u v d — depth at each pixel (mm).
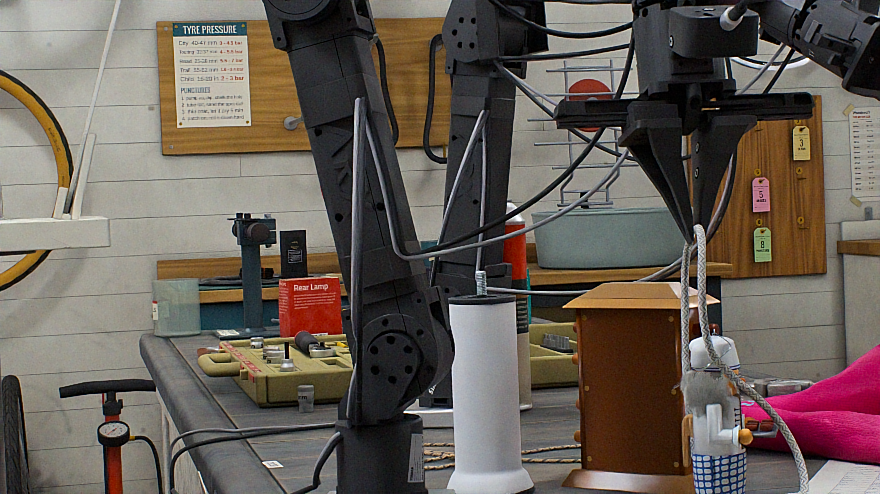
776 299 5067
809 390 1416
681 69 1035
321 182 1105
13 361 4547
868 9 1364
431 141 4784
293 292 2354
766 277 5057
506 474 1223
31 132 4542
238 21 4647
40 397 4566
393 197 1084
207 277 4636
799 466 1021
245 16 4670
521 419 1622
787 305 5076
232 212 4675
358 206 1030
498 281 1595
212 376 1921
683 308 1087
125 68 4597
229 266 4649
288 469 1383
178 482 2588
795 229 5055
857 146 5113
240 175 4677
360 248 1021
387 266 1091
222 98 4640
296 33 1105
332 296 2383
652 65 1047
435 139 4787
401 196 1121
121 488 4061
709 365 1019
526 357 1681
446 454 1420
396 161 1133
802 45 1387
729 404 1013
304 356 2033
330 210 1104
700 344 1019
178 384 2043
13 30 4525
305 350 2119
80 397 4591
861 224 5103
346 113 1092
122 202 4604
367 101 1088
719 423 1009
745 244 5018
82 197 1403
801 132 5028
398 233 1084
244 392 1936
